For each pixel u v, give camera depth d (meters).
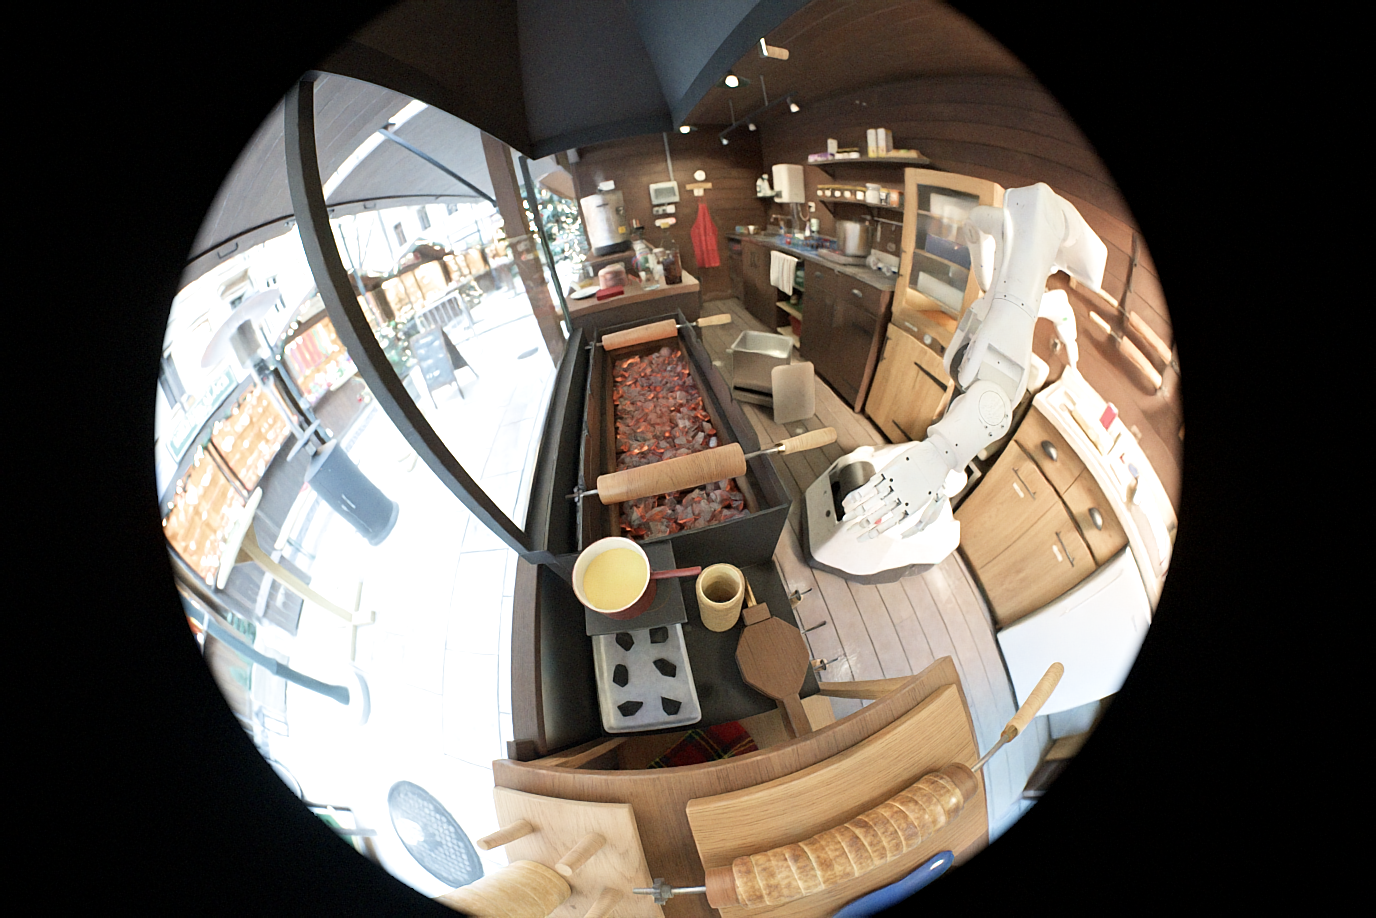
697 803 0.129
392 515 1.592
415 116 0.315
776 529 0.469
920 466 0.282
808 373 1.668
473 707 0.745
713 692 0.393
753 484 0.552
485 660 0.932
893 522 0.304
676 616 0.333
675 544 0.433
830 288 1.590
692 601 0.533
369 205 0.658
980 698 0.381
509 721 0.724
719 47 0.187
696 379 0.910
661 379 0.963
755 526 0.442
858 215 1.549
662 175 2.420
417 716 0.626
